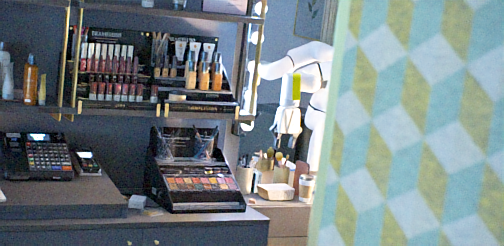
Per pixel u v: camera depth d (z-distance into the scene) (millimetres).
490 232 904
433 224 981
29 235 3044
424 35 1003
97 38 3469
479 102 922
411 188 1016
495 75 903
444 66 972
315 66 3816
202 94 3521
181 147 3667
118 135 3608
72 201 3164
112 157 3615
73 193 3227
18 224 3026
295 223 3735
